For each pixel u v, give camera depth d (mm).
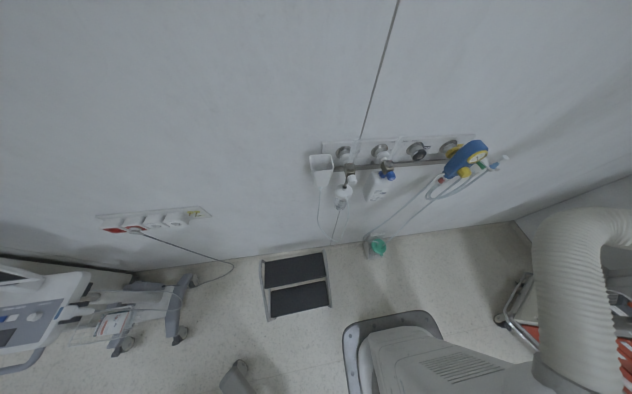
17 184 540
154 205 743
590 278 397
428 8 333
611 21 401
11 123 393
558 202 1726
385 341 1109
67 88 354
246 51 347
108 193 636
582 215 473
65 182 562
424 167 809
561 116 652
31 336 688
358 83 434
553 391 390
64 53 310
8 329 694
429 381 600
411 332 1194
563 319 404
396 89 462
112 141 466
